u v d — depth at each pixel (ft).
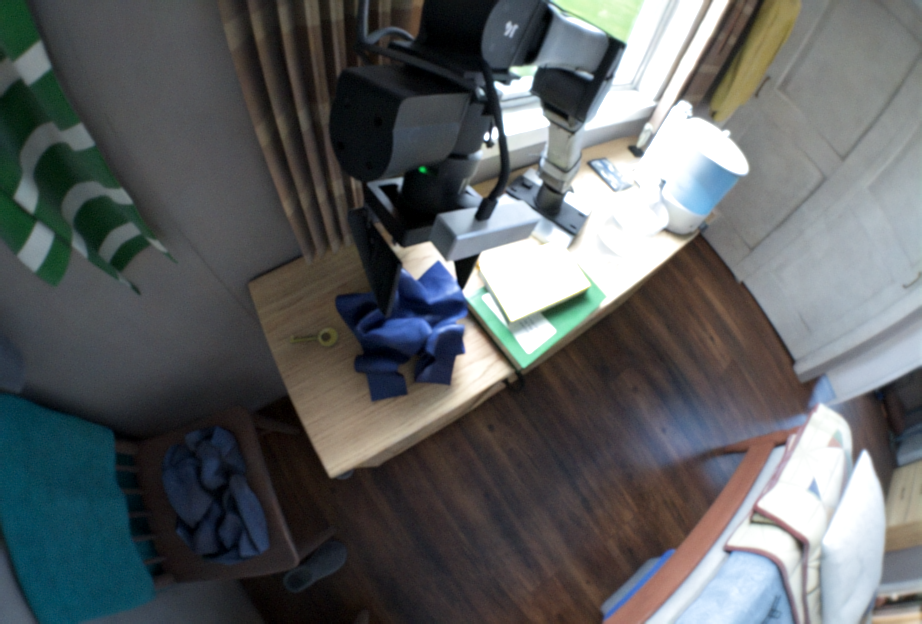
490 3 0.511
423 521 3.358
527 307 1.863
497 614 2.857
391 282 0.988
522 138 2.350
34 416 0.994
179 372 2.206
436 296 1.925
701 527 2.804
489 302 1.942
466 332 1.963
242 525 1.780
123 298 1.382
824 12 1.756
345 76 0.551
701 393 4.414
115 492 1.459
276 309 1.891
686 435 4.080
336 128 0.630
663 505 3.584
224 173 1.323
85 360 1.411
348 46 0.958
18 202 0.437
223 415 2.306
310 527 3.150
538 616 2.853
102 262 0.916
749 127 4.129
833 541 1.154
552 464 3.803
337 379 1.750
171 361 2.048
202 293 1.799
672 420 4.179
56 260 0.655
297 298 1.941
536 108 2.341
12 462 0.670
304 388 1.702
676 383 4.460
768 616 1.254
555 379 4.332
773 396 4.485
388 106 0.528
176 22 0.680
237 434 2.259
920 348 2.034
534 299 1.892
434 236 0.777
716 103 3.033
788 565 1.444
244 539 1.723
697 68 2.178
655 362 4.592
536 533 3.382
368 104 0.551
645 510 3.551
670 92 2.500
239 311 2.144
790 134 3.473
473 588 3.011
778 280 4.846
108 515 1.283
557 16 0.633
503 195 2.444
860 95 1.975
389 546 3.173
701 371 4.595
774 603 1.314
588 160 2.881
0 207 0.374
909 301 2.119
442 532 3.316
